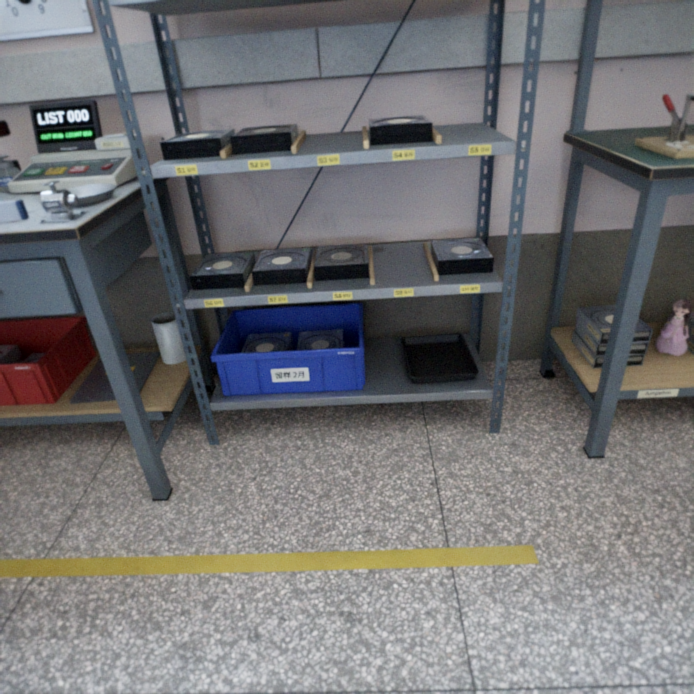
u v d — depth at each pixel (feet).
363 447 5.003
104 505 4.562
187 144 3.925
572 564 3.735
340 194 5.207
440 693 3.047
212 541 4.141
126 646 3.426
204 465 4.932
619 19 4.265
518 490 4.389
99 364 5.585
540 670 3.119
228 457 5.009
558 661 3.157
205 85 4.580
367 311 5.865
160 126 4.902
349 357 4.755
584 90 4.389
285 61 4.473
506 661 3.180
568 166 5.026
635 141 3.912
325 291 4.310
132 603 3.702
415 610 3.515
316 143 4.198
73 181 4.114
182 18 4.446
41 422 4.929
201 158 3.943
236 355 4.731
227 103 4.790
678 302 4.755
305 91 4.728
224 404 4.929
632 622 3.332
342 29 4.342
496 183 5.123
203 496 4.579
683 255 5.455
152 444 4.307
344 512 4.312
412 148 3.709
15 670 3.327
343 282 4.452
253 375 4.877
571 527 4.019
